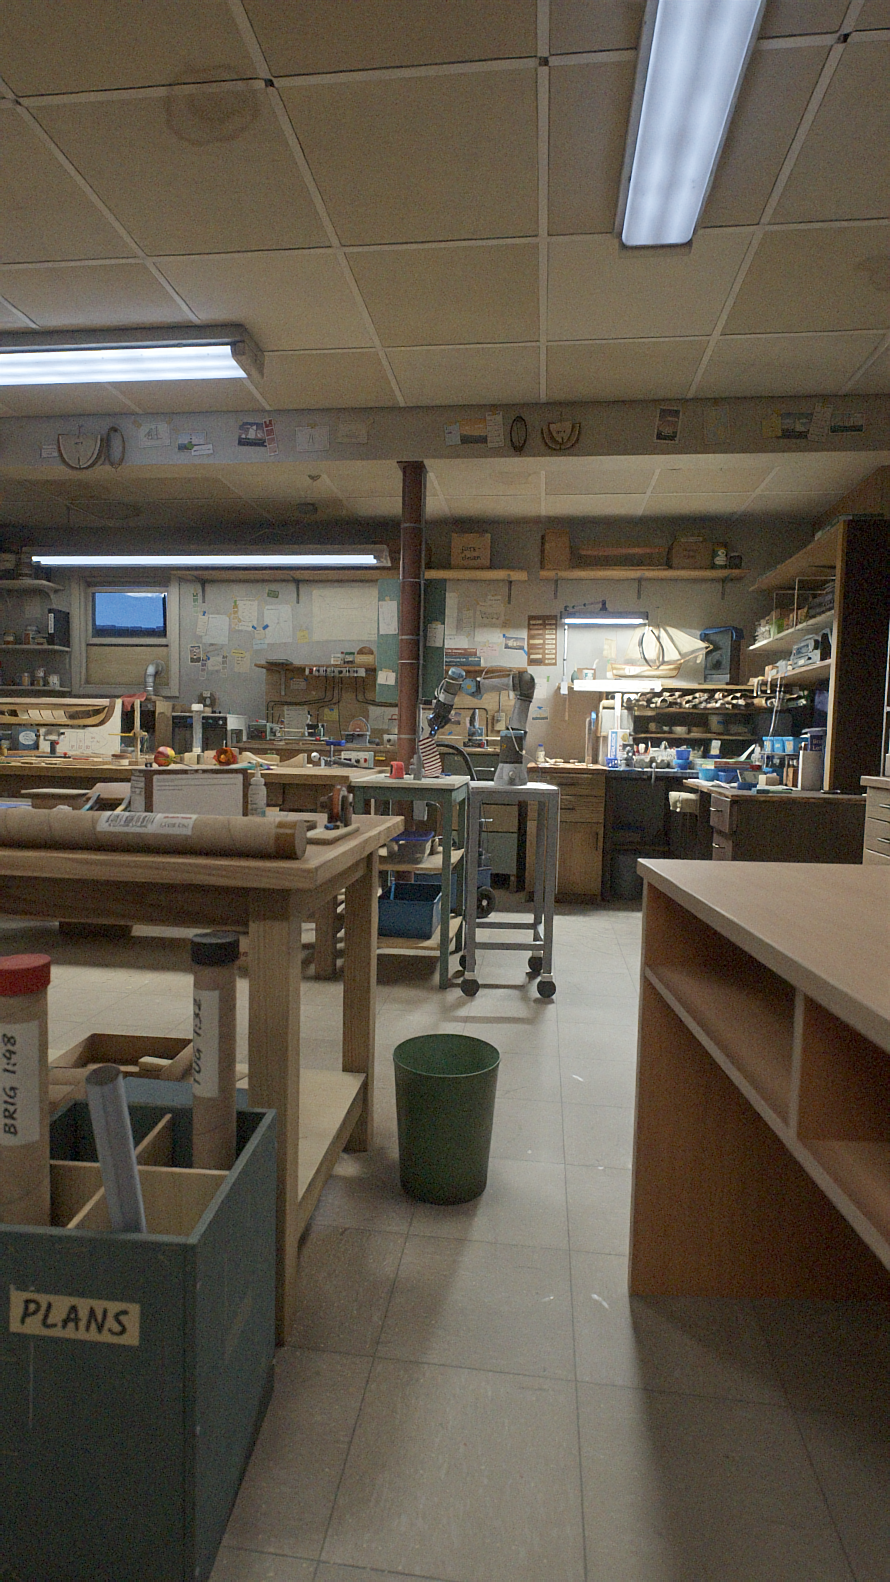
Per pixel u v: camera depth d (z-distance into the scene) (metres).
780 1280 1.359
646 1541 0.943
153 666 5.652
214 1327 0.883
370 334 2.877
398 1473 1.022
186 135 1.941
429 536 5.426
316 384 3.304
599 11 1.585
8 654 5.857
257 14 1.610
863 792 3.486
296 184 2.105
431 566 5.437
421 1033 2.544
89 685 5.793
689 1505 0.989
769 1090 0.851
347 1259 1.438
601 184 2.077
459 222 2.245
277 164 2.033
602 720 4.977
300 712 5.586
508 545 5.365
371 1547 0.928
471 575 5.242
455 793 3.084
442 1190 1.605
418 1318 1.296
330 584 5.531
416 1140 1.609
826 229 2.236
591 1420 1.109
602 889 4.702
